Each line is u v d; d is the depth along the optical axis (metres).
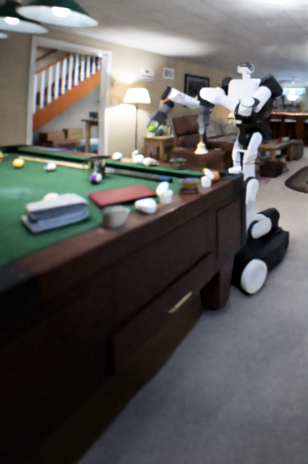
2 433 0.473
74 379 0.618
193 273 1.102
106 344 0.717
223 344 1.245
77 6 1.187
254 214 2.005
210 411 0.930
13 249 0.701
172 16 2.988
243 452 0.806
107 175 1.543
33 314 0.549
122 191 1.206
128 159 1.830
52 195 1.008
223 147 4.127
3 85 2.805
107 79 4.115
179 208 1.032
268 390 1.025
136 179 1.502
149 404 0.937
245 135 1.968
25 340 0.525
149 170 1.638
